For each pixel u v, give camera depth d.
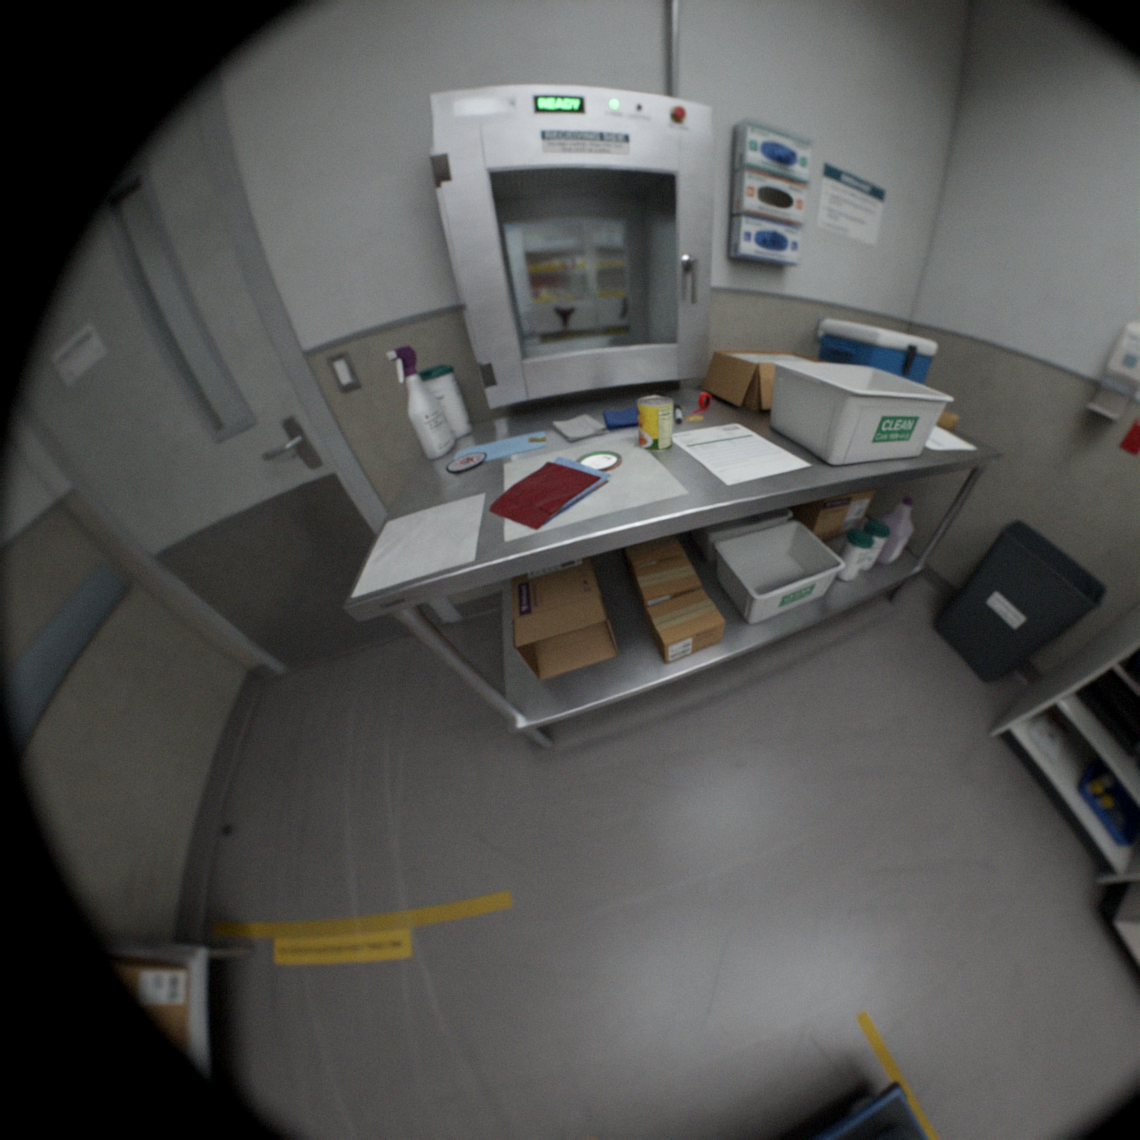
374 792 0.813
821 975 0.532
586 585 0.924
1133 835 0.469
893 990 0.469
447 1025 0.383
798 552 1.251
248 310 0.371
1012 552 0.924
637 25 0.272
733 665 1.263
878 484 0.651
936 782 0.884
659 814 0.874
